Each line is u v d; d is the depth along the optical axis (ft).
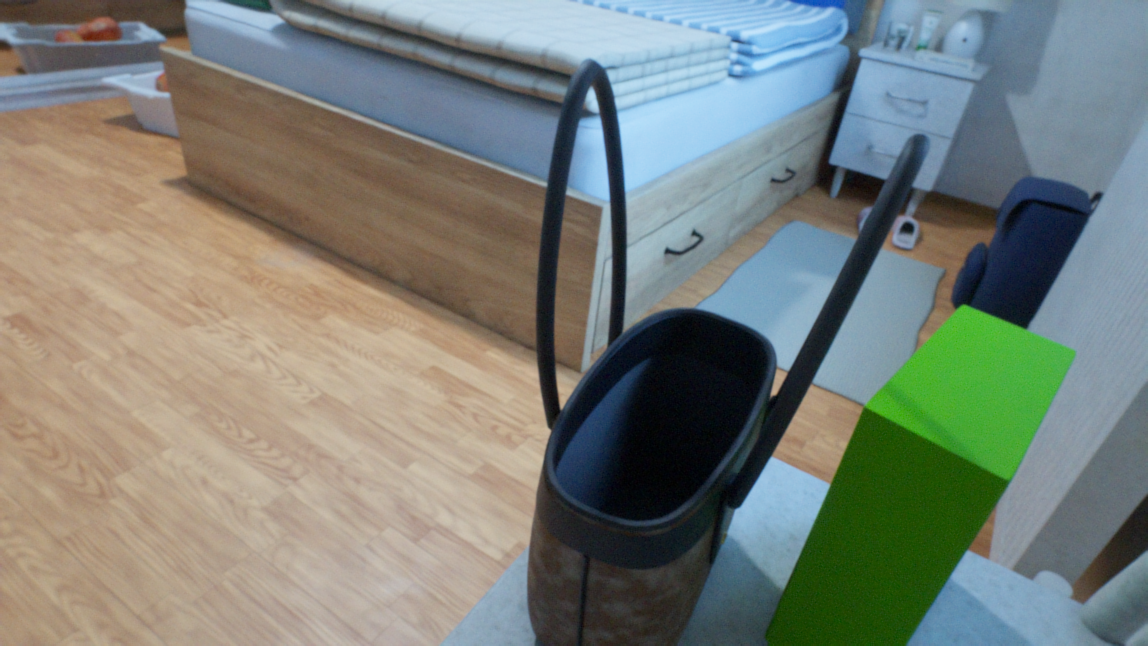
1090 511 2.689
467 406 4.543
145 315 4.959
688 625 1.619
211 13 5.865
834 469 4.466
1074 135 8.309
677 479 1.927
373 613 3.194
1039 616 1.771
